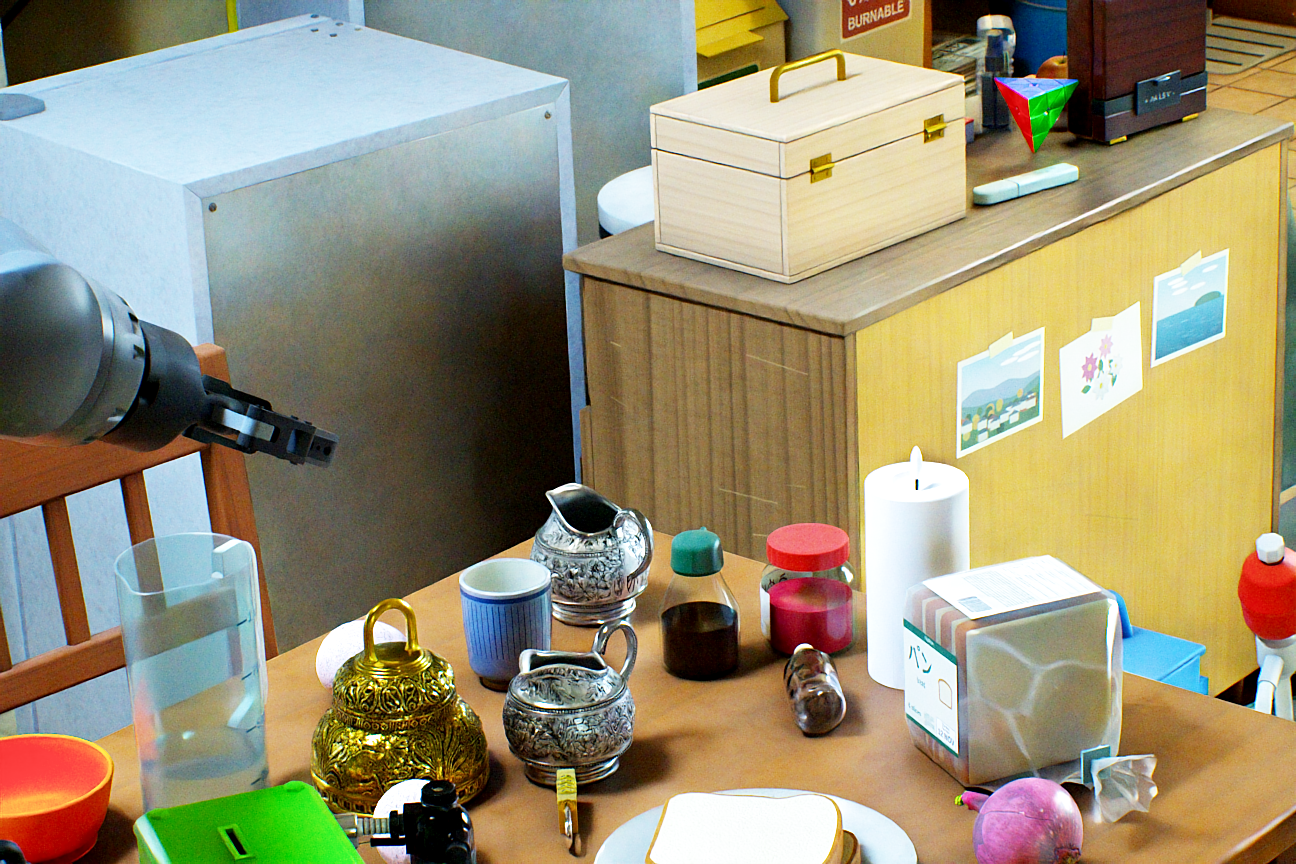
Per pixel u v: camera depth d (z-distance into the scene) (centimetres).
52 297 183.3
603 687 234.9
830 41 559.4
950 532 244.2
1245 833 225.2
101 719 364.3
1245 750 236.6
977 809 222.3
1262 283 376.7
